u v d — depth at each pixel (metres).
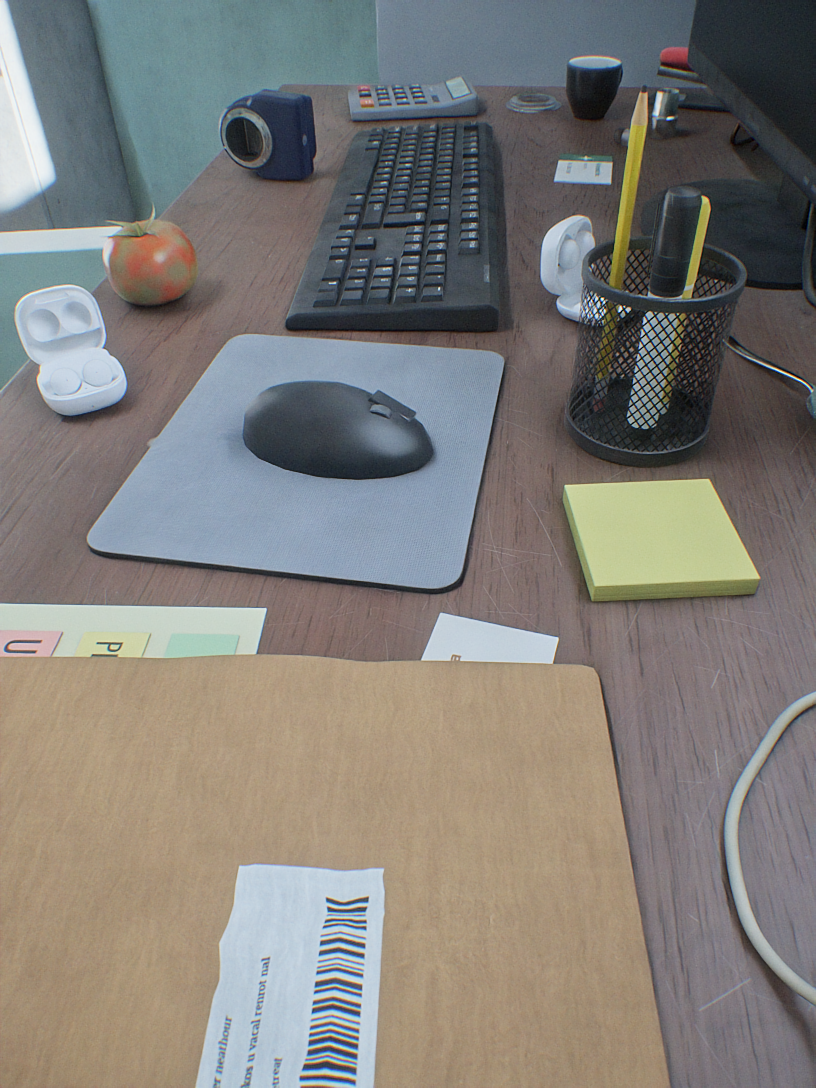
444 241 0.660
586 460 0.473
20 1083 0.240
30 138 1.657
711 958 0.269
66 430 0.507
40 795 0.310
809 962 0.267
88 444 0.495
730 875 0.286
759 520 0.431
